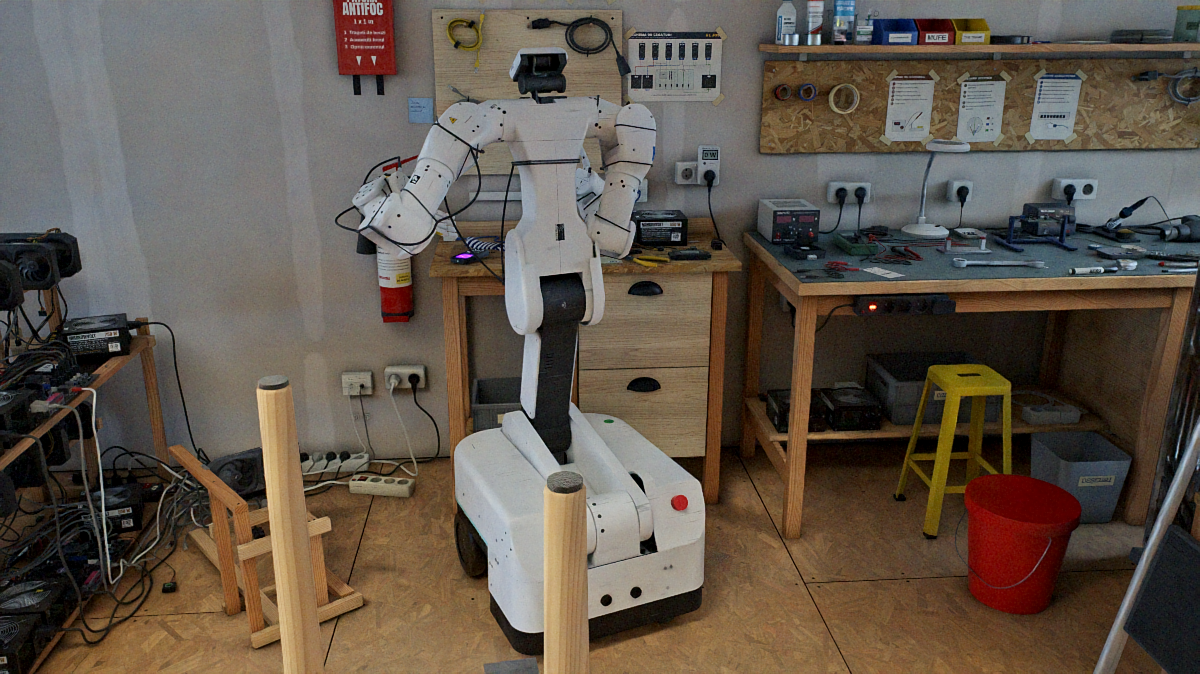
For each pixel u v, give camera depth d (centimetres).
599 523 227.9
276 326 320.5
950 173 324.5
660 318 287.6
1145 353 295.4
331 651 237.3
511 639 231.6
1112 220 314.4
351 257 315.5
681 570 239.9
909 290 264.0
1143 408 289.9
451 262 281.4
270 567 273.3
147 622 248.7
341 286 318.2
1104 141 323.7
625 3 298.5
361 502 309.7
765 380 342.2
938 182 325.1
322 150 304.2
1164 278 269.6
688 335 290.0
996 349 346.3
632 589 234.4
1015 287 266.5
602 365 290.6
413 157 299.8
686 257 284.3
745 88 309.7
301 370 326.0
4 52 287.6
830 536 290.3
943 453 283.5
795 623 248.6
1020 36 293.5
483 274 275.1
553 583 58.0
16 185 299.6
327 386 328.6
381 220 211.6
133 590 262.5
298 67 295.9
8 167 297.7
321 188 307.8
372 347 325.7
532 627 225.9
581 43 299.5
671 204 319.4
